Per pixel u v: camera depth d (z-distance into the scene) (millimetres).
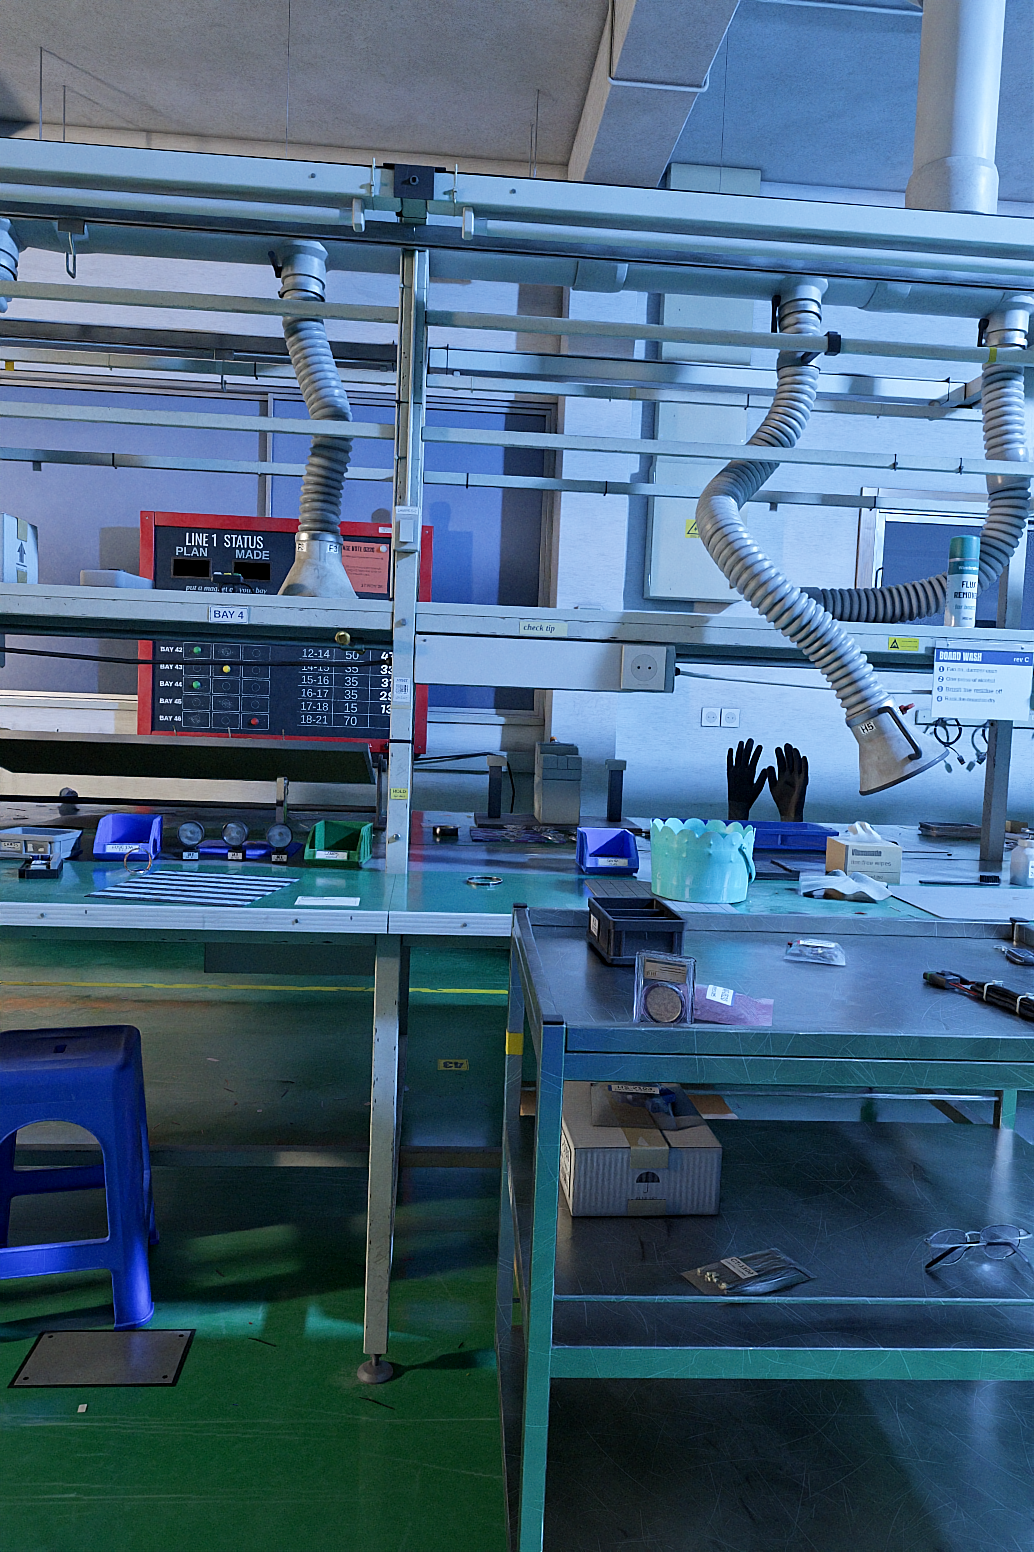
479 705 4794
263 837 2398
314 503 2081
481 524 4733
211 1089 2985
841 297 2203
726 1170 1464
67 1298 1953
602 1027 1033
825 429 4773
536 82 3983
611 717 4526
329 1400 1703
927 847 2675
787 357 2157
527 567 4764
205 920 1621
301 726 4600
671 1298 1062
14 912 1598
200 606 1933
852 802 4916
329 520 2095
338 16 3639
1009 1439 1437
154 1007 3713
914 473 4820
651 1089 1428
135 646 4693
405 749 1978
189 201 1683
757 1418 1459
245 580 4531
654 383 2631
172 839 2319
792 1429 1439
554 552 4609
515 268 2134
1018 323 2214
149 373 4532
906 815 4940
